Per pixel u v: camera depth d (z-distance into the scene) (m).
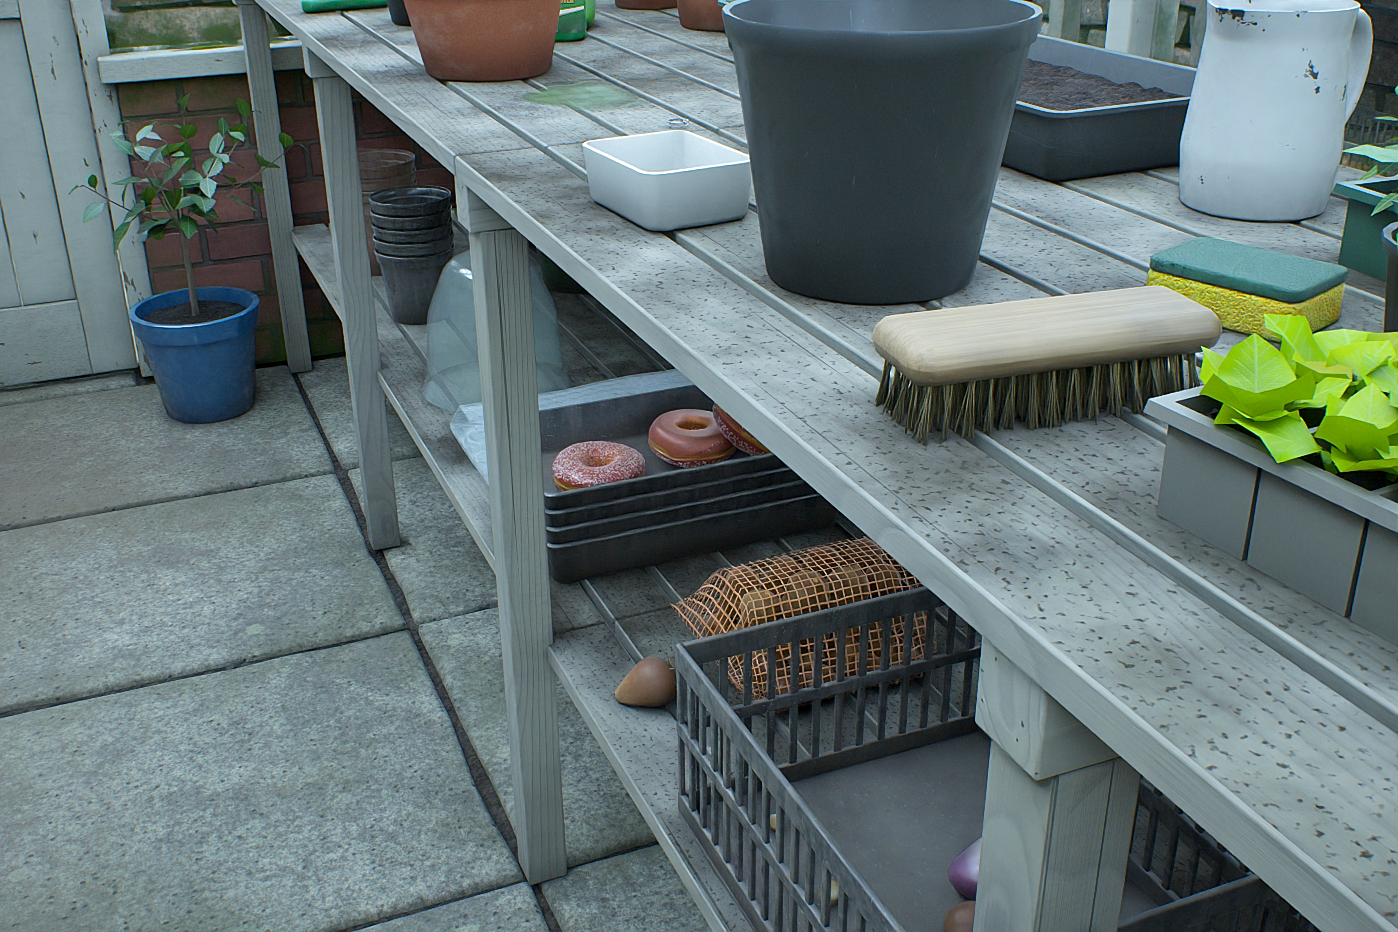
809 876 0.971
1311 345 0.632
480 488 1.799
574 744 1.819
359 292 2.113
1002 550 0.592
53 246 2.857
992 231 1.016
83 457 2.630
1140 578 0.569
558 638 1.478
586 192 1.128
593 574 1.586
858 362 0.801
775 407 0.731
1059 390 0.716
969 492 0.640
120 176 2.815
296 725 1.863
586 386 2.104
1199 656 0.517
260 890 1.582
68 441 2.696
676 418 1.717
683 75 1.603
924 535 0.604
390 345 2.270
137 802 1.724
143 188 2.817
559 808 1.555
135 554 2.289
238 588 2.188
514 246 1.283
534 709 1.490
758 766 1.021
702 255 0.985
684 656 1.132
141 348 2.960
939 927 1.089
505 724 1.860
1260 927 1.000
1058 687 0.523
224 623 2.097
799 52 0.798
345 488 2.525
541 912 1.551
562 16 1.793
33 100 2.741
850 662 1.349
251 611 2.127
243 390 2.778
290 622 2.097
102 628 2.088
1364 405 0.559
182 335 2.648
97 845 1.654
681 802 1.204
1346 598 0.538
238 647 2.038
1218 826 0.453
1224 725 0.480
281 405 2.845
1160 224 1.028
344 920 1.543
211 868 1.616
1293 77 0.984
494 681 1.949
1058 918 0.596
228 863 1.623
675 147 1.122
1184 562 0.581
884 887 1.130
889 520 0.622
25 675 1.977
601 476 1.594
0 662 2.007
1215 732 0.476
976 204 0.860
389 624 2.092
